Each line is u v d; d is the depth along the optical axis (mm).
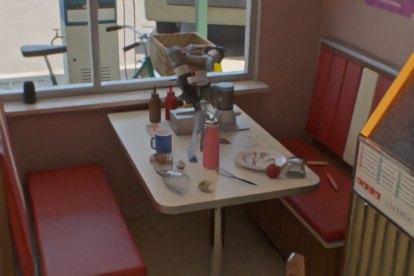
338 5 3441
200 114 2633
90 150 3457
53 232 2665
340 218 2825
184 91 2625
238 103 3668
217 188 2485
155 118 3144
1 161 2080
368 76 3105
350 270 2467
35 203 2901
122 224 2738
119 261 2470
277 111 3783
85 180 3134
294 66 3703
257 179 2568
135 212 3697
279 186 2512
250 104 3699
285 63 3673
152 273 3181
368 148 2236
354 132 3220
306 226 2887
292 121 3849
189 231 3573
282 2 3515
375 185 2220
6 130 2701
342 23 3423
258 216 3495
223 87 3031
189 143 2910
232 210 3813
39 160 3377
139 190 3663
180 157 2760
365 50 3241
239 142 2930
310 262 2935
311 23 3631
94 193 3005
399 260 2140
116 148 3507
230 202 2424
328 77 3469
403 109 2299
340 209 2904
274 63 3648
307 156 3466
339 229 2737
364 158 2267
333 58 3411
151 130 3033
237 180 2556
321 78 3525
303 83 3770
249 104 3696
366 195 2284
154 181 2533
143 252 3360
